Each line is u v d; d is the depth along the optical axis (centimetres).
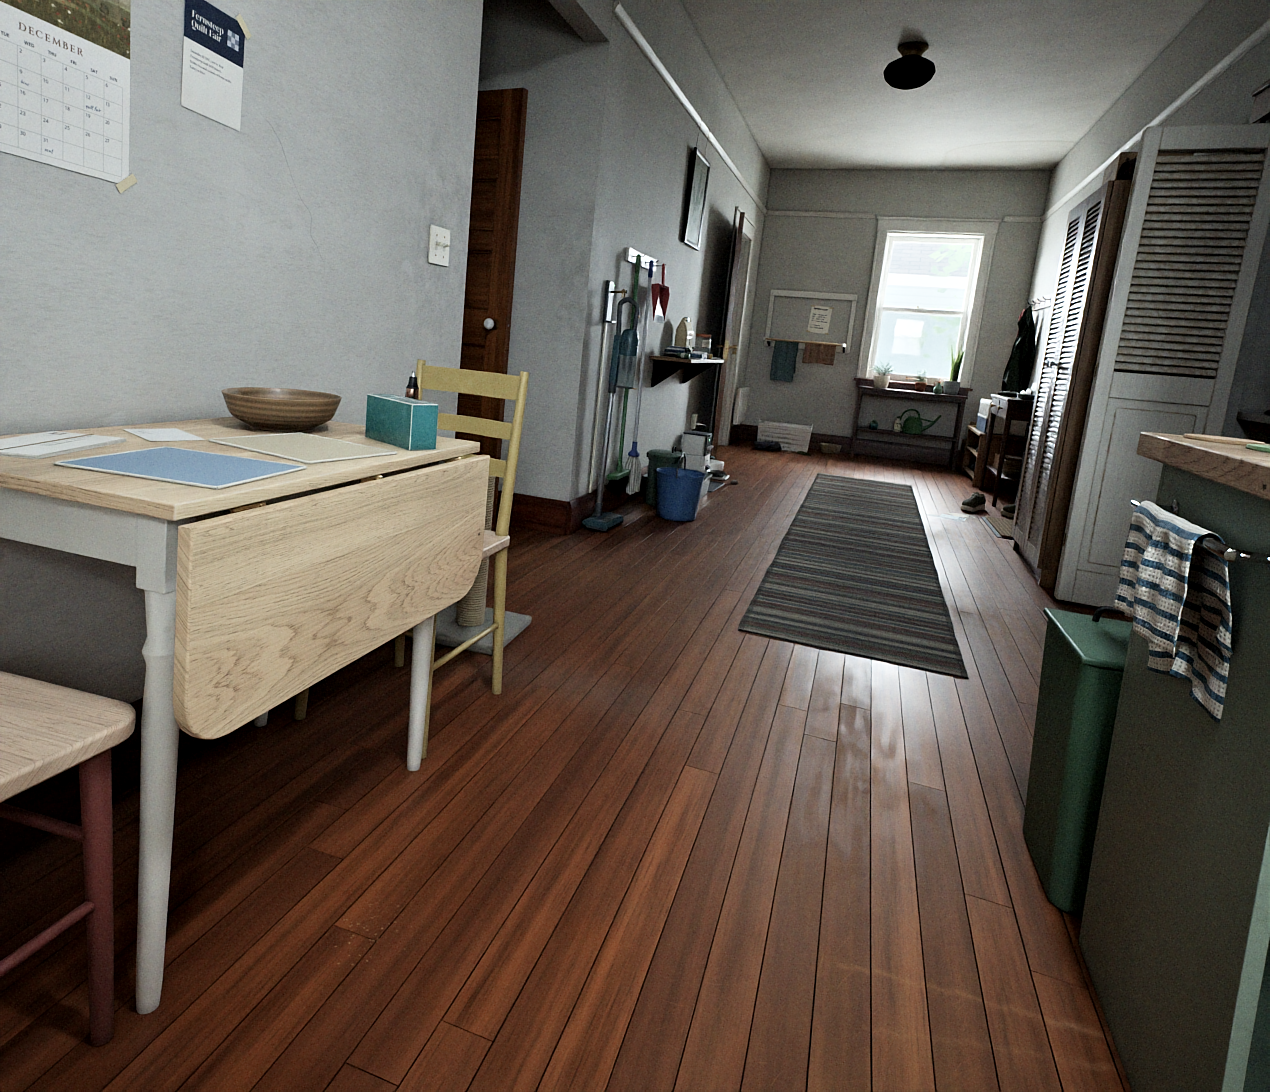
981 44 490.5
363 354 221.2
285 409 157.4
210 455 128.4
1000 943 144.4
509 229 369.0
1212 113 387.6
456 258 261.8
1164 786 118.2
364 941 130.2
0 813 110.5
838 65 541.6
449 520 158.9
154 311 156.8
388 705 207.4
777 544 419.5
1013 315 794.5
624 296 407.6
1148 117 488.7
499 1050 113.5
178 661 100.3
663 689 231.9
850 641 284.8
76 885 137.7
